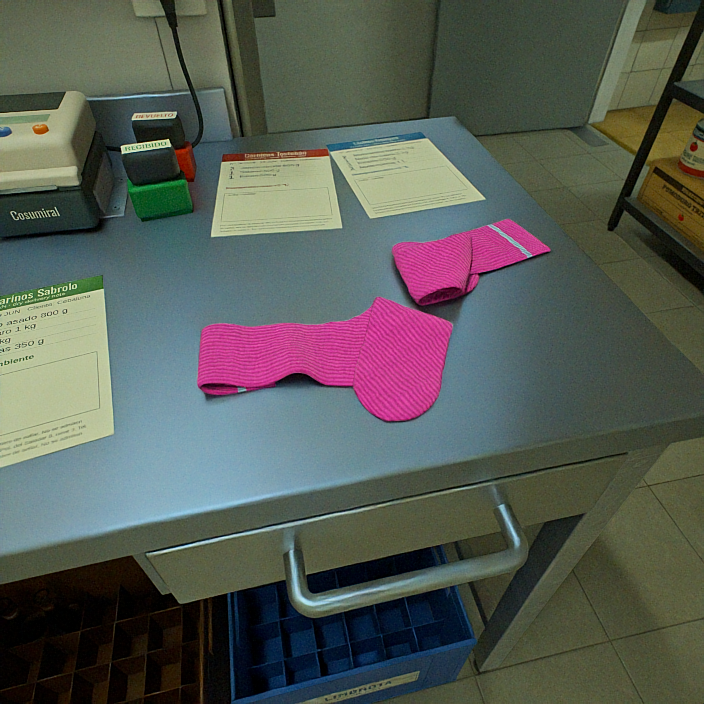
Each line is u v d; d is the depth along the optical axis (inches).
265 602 43.17
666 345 17.10
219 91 27.21
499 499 16.37
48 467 14.02
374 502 14.67
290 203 24.03
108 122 27.15
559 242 21.51
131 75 26.69
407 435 14.62
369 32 98.55
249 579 16.54
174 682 39.74
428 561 41.33
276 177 25.89
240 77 29.80
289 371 15.60
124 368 16.61
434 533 17.18
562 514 18.41
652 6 107.01
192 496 13.34
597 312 18.32
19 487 13.61
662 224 74.44
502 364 16.56
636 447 15.78
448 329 17.00
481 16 95.74
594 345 17.14
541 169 100.84
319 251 21.26
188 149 24.69
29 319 18.31
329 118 108.18
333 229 22.45
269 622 39.03
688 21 110.87
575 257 20.73
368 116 109.66
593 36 101.63
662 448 17.62
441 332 16.91
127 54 26.03
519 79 104.98
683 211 71.48
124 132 27.64
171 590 15.84
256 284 19.71
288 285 19.64
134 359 16.90
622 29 103.04
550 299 18.87
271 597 42.69
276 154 27.77
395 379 15.81
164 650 38.13
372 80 104.73
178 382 16.16
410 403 15.24
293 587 14.95
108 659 40.92
